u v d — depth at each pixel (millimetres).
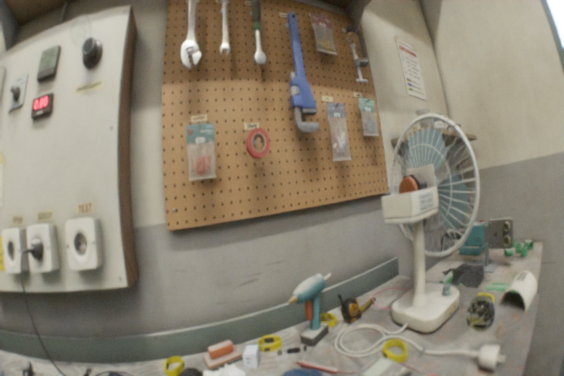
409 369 292
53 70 326
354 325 561
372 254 820
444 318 427
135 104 533
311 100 656
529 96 635
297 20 734
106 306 462
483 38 842
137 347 460
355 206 799
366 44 900
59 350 347
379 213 847
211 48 607
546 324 518
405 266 899
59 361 341
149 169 544
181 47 571
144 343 470
